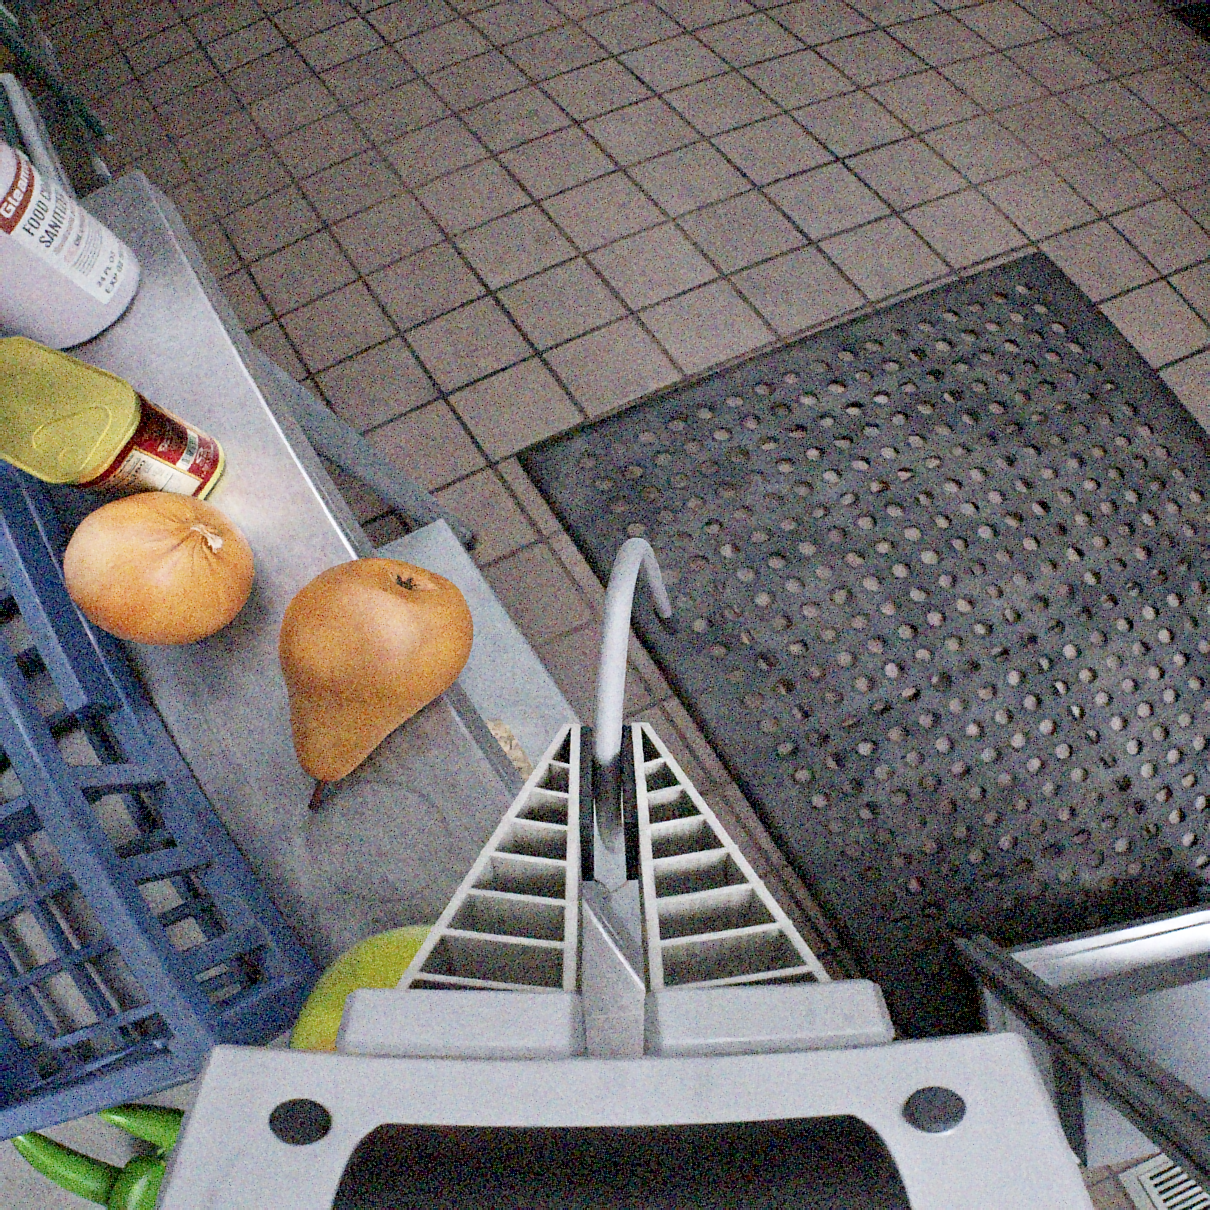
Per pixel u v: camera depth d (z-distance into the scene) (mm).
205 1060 89
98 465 329
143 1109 300
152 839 375
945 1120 79
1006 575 1248
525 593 1316
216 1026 282
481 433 1360
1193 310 1296
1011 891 1181
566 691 1290
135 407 332
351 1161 66
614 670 169
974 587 1249
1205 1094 882
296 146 1489
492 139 1449
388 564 350
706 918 134
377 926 375
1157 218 1321
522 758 1007
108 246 401
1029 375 1288
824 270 1353
